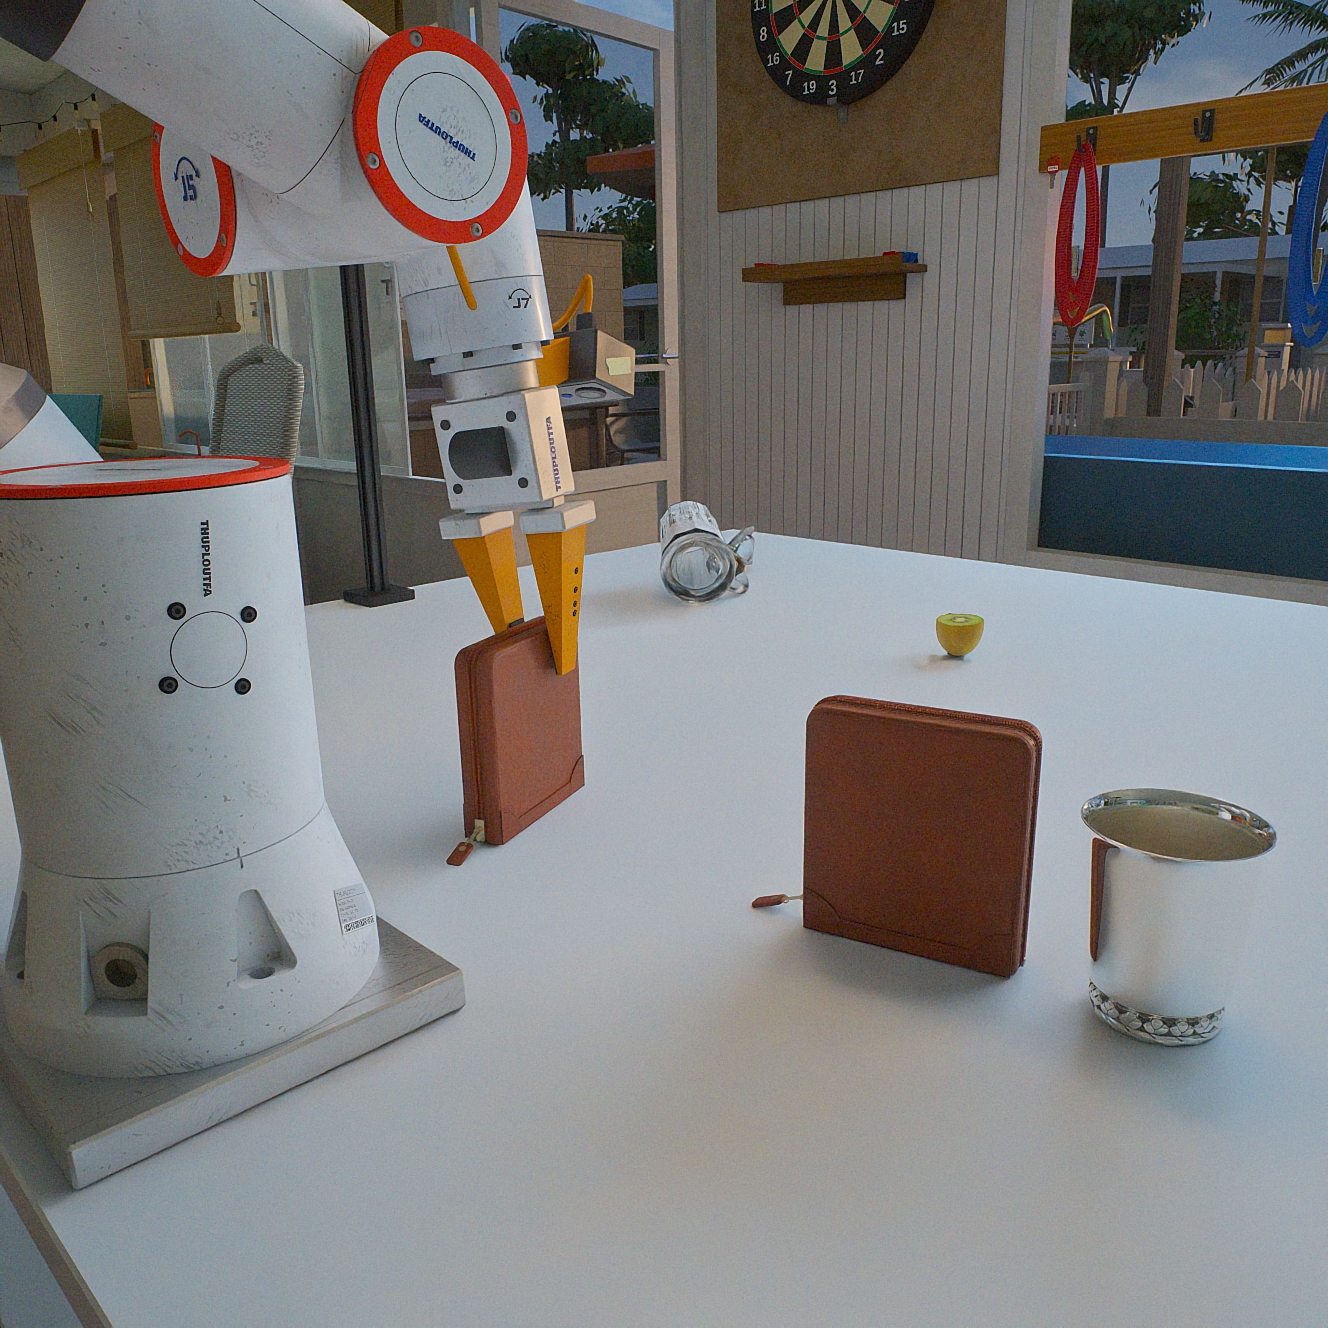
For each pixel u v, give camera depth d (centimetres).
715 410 273.9
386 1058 44.4
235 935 41.3
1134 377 989.4
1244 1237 34.3
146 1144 38.6
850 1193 36.7
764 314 257.1
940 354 226.8
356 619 119.8
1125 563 207.8
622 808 68.5
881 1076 42.6
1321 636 105.0
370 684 95.7
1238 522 203.1
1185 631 107.8
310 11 39.8
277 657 41.9
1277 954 50.4
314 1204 36.6
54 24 35.8
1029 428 216.1
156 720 38.9
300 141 41.4
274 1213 36.2
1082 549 226.7
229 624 39.8
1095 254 195.7
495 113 44.8
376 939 48.2
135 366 550.5
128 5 36.1
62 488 36.3
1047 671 95.4
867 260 223.7
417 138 42.7
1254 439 371.4
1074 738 79.0
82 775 39.0
